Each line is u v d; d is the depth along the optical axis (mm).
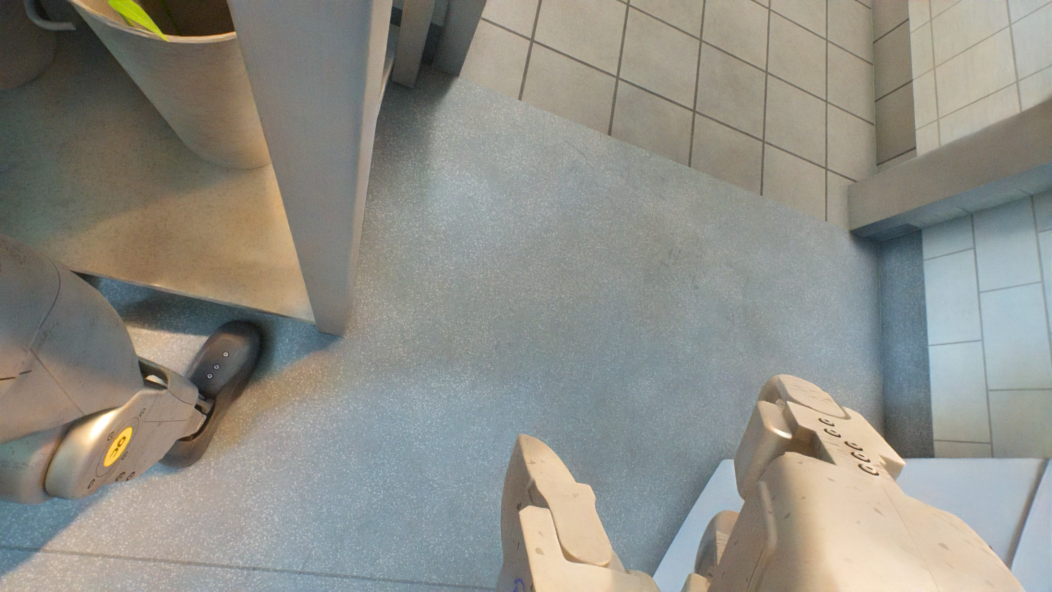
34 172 595
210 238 646
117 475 392
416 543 737
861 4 1435
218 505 664
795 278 1118
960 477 570
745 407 996
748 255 1083
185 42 400
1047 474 489
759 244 1101
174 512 646
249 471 684
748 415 995
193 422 590
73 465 320
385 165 842
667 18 1149
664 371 948
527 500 111
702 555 169
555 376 869
